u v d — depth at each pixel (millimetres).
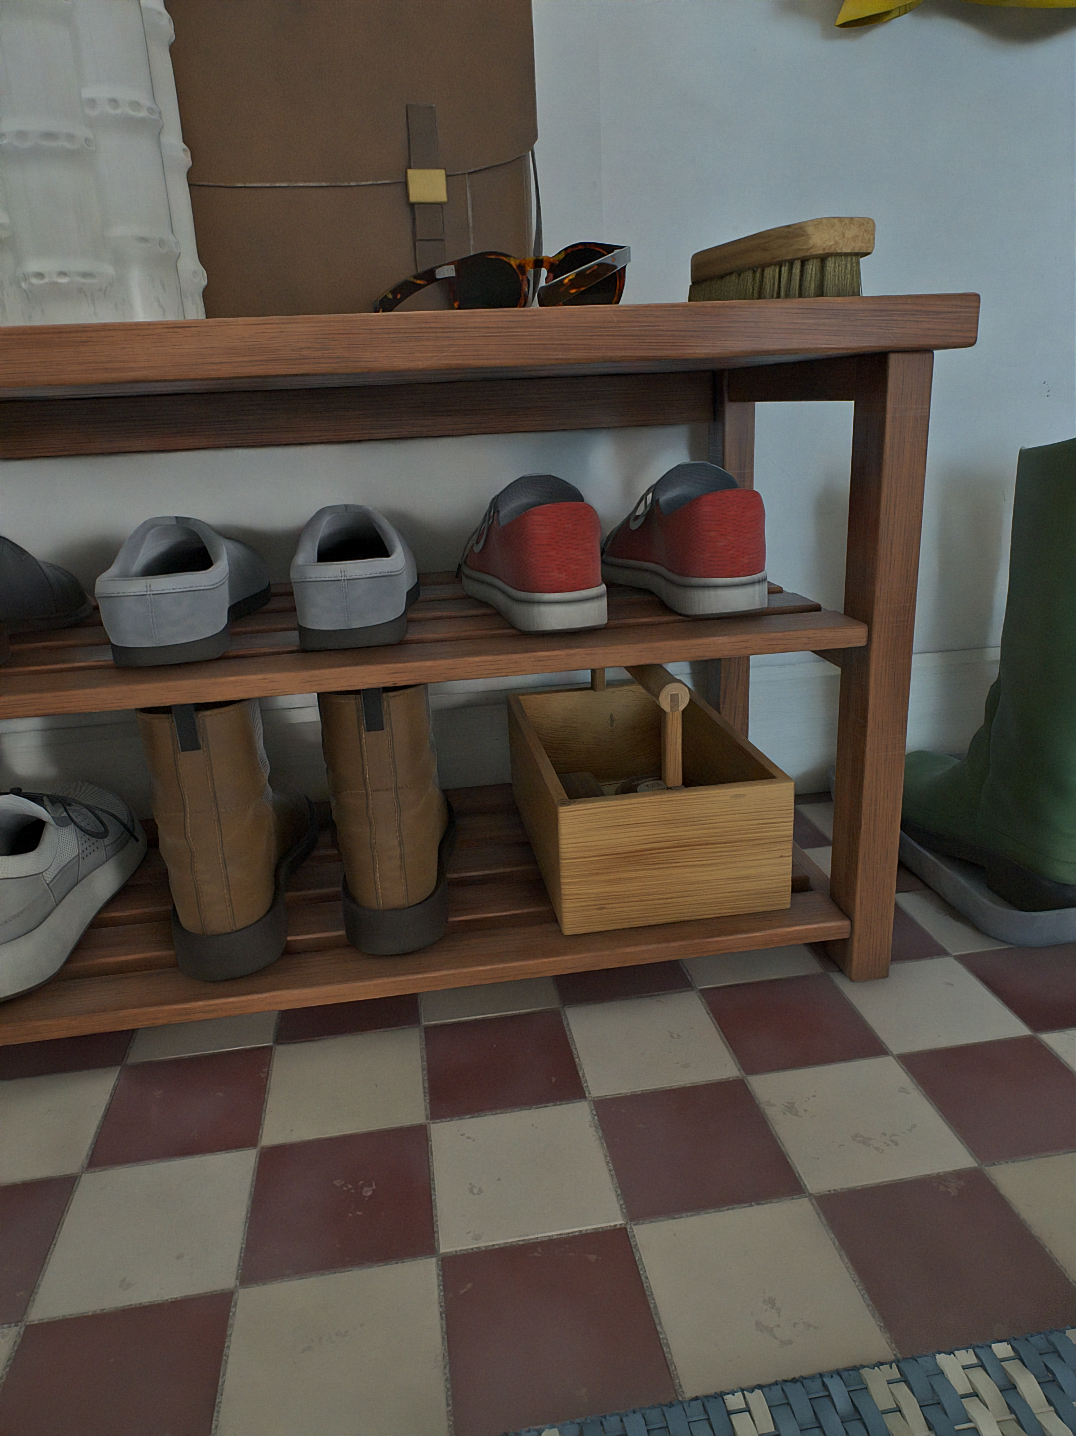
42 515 873
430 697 974
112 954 709
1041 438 997
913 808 926
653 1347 453
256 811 668
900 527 620
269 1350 461
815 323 563
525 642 636
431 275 689
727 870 709
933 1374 431
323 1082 642
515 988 734
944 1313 463
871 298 564
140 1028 708
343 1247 515
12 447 817
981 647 1057
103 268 546
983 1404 421
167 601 597
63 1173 575
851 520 653
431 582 873
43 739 923
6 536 873
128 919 772
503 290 710
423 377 680
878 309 566
